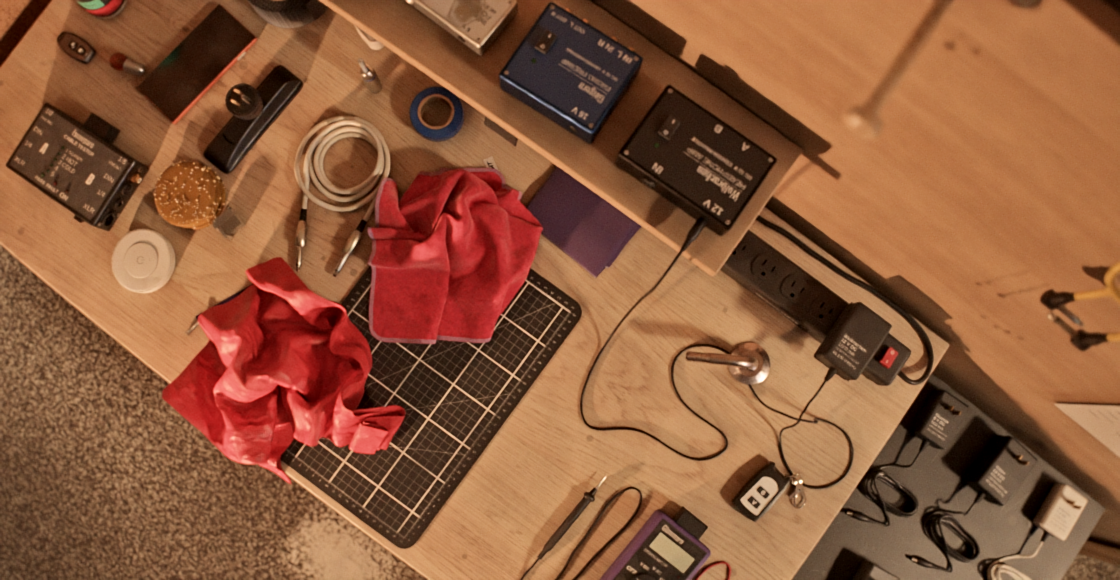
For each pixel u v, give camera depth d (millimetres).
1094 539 1330
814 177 846
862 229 881
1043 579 1082
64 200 941
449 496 963
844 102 675
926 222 765
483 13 776
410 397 971
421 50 799
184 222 969
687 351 936
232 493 1808
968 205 684
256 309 941
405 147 995
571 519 952
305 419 918
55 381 1821
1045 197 594
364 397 970
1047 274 691
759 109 791
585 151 794
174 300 979
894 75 427
